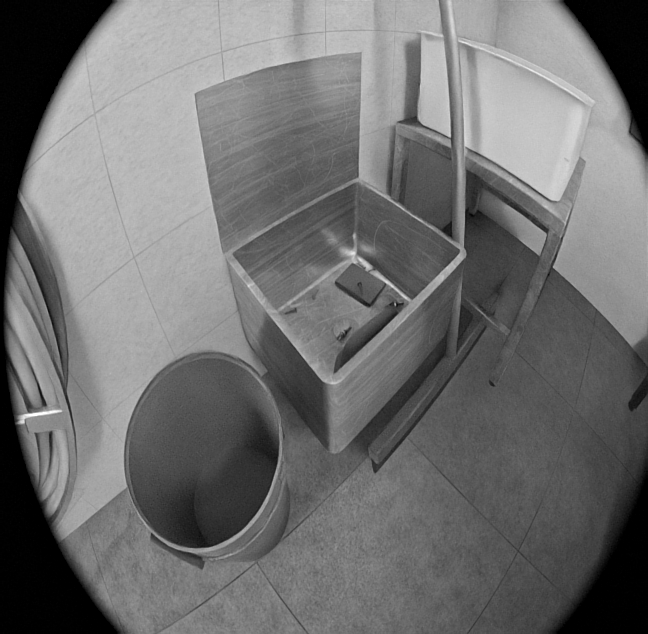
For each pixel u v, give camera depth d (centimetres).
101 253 34.3
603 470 53.4
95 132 26.0
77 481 42.3
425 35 49.6
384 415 69.7
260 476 60.6
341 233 70.9
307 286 70.9
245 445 64.4
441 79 52.8
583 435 61.0
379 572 49.1
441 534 52.8
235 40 34.3
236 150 44.0
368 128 62.4
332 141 57.0
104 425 45.0
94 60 20.8
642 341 71.3
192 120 36.5
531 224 103.9
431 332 55.4
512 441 63.5
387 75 58.0
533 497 54.3
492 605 41.6
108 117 26.6
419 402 62.8
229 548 34.4
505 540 49.7
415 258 62.6
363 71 53.3
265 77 40.7
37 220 23.3
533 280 52.5
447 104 55.0
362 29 47.5
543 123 40.1
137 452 40.0
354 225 72.9
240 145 44.0
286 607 44.6
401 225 61.9
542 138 41.7
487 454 62.3
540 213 45.9
